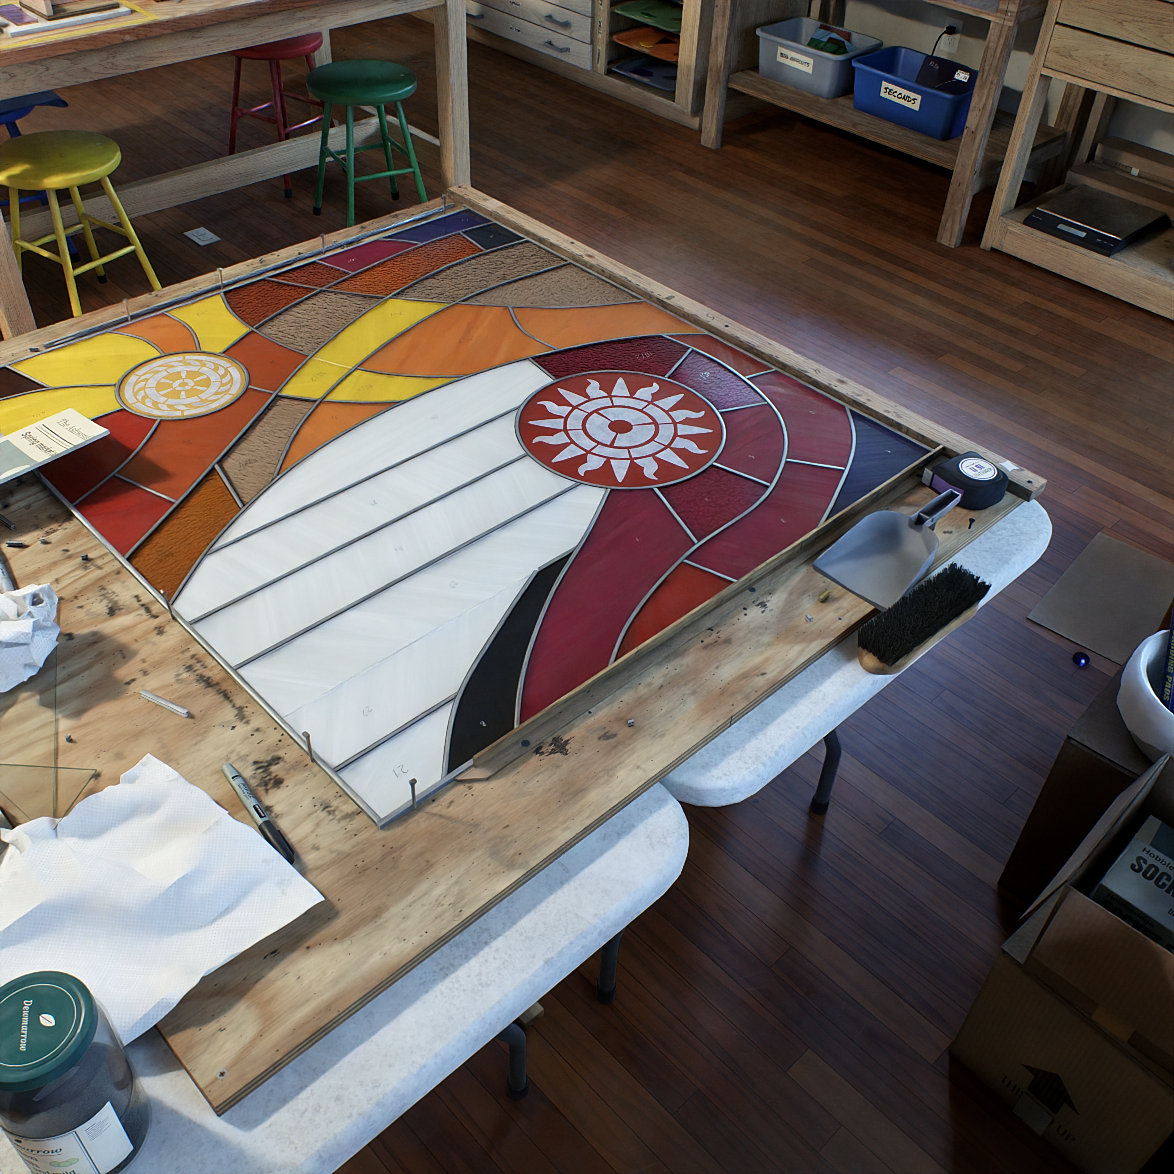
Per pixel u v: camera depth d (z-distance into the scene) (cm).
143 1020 94.5
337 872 107.2
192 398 163.6
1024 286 366.6
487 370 172.1
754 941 189.3
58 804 111.6
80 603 132.4
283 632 129.7
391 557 140.0
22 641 119.0
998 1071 169.1
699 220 392.8
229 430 158.2
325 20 316.9
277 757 117.0
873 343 335.9
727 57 419.0
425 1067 96.0
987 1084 172.4
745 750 122.7
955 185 374.2
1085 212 369.5
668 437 161.3
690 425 163.8
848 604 137.7
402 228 207.5
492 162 422.2
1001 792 214.5
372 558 139.7
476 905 105.3
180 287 188.2
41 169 291.4
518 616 133.2
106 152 300.9
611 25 467.1
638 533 145.3
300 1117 92.4
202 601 132.9
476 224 209.1
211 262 356.0
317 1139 91.2
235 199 390.0
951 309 353.2
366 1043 97.2
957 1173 163.3
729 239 382.9
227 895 103.6
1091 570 262.9
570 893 108.8
